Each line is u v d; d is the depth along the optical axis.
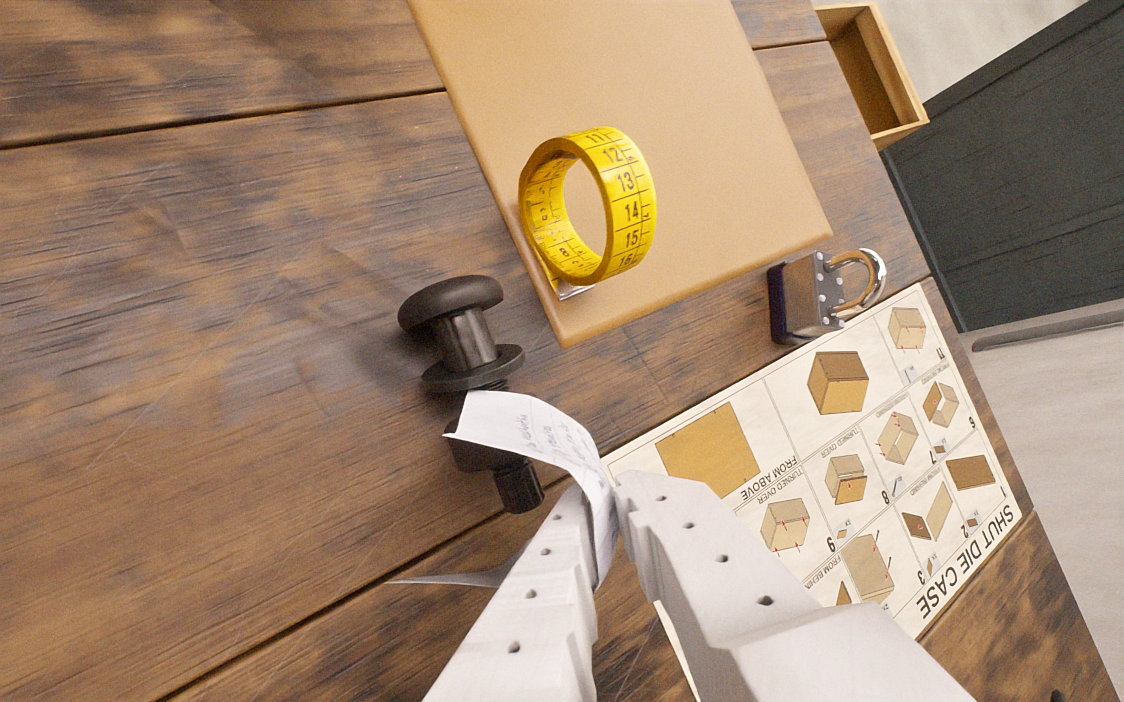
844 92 0.343
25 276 0.154
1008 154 1.396
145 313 0.165
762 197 0.292
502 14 0.241
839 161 0.327
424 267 0.205
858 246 0.320
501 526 0.199
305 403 0.179
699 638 0.070
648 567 0.095
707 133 0.282
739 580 0.074
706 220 0.271
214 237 0.176
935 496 0.307
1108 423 0.743
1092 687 0.339
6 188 0.156
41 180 0.160
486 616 0.078
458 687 0.067
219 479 0.165
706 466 0.243
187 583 0.157
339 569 0.174
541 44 0.247
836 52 1.335
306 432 0.178
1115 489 0.602
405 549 0.184
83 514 0.150
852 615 0.055
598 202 0.245
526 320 0.219
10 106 0.160
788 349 0.280
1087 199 1.303
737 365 0.263
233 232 0.179
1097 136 1.248
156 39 0.180
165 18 0.183
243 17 0.192
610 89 0.260
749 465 0.254
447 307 0.166
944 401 0.327
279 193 0.188
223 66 0.188
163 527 0.157
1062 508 0.609
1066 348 1.087
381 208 0.202
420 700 0.177
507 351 0.187
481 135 0.225
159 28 0.181
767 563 0.076
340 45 0.207
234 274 0.177
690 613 0.072
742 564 0.077
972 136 1.445
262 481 0.170
